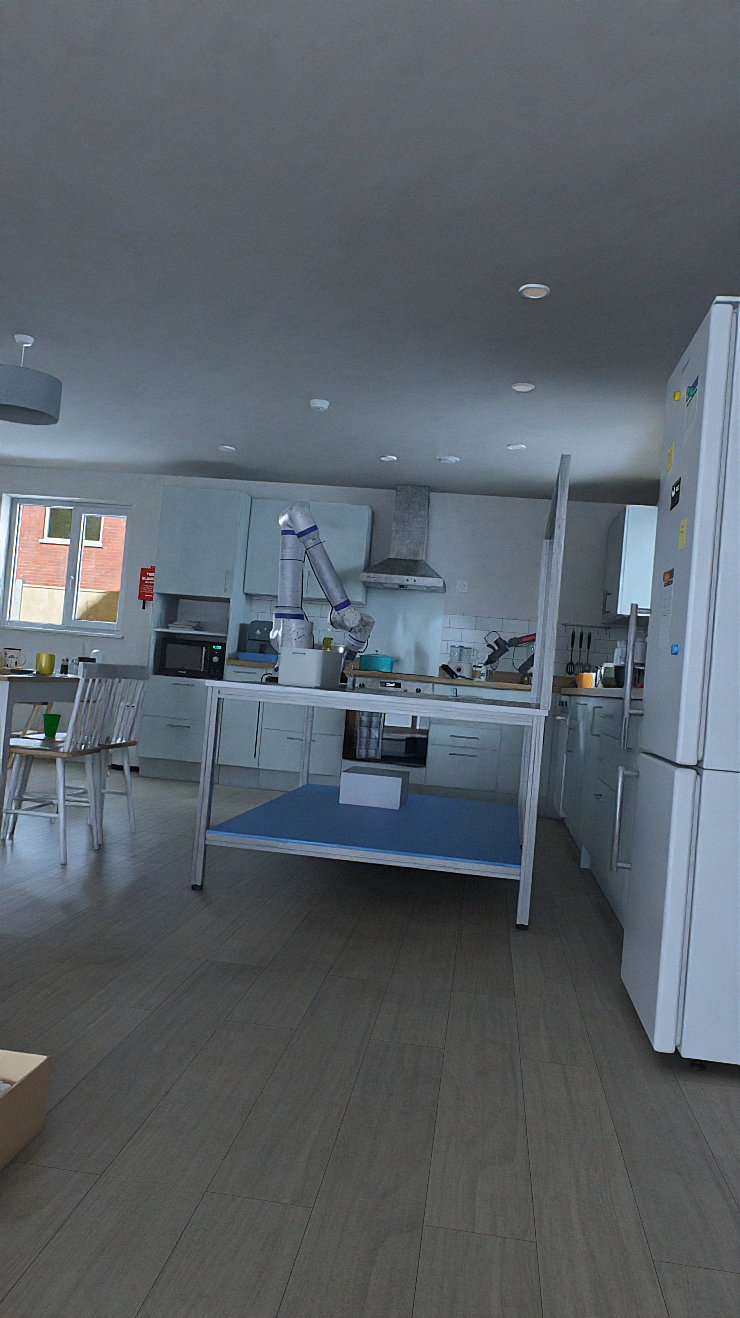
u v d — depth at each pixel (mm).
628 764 3458
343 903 3715
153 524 7755
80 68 2449
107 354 4764
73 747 4077
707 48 2172
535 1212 1630
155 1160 1691
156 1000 2484
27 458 7559
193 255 3517
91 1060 2083
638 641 4102
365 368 4635
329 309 3924
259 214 3154
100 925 3125
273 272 3606
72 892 3522
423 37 2218
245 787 7018
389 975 2863
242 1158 1724
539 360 4312
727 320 2353
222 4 2166
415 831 4134
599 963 3188
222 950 2968
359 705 3669
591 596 7331
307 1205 1590
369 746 6778
